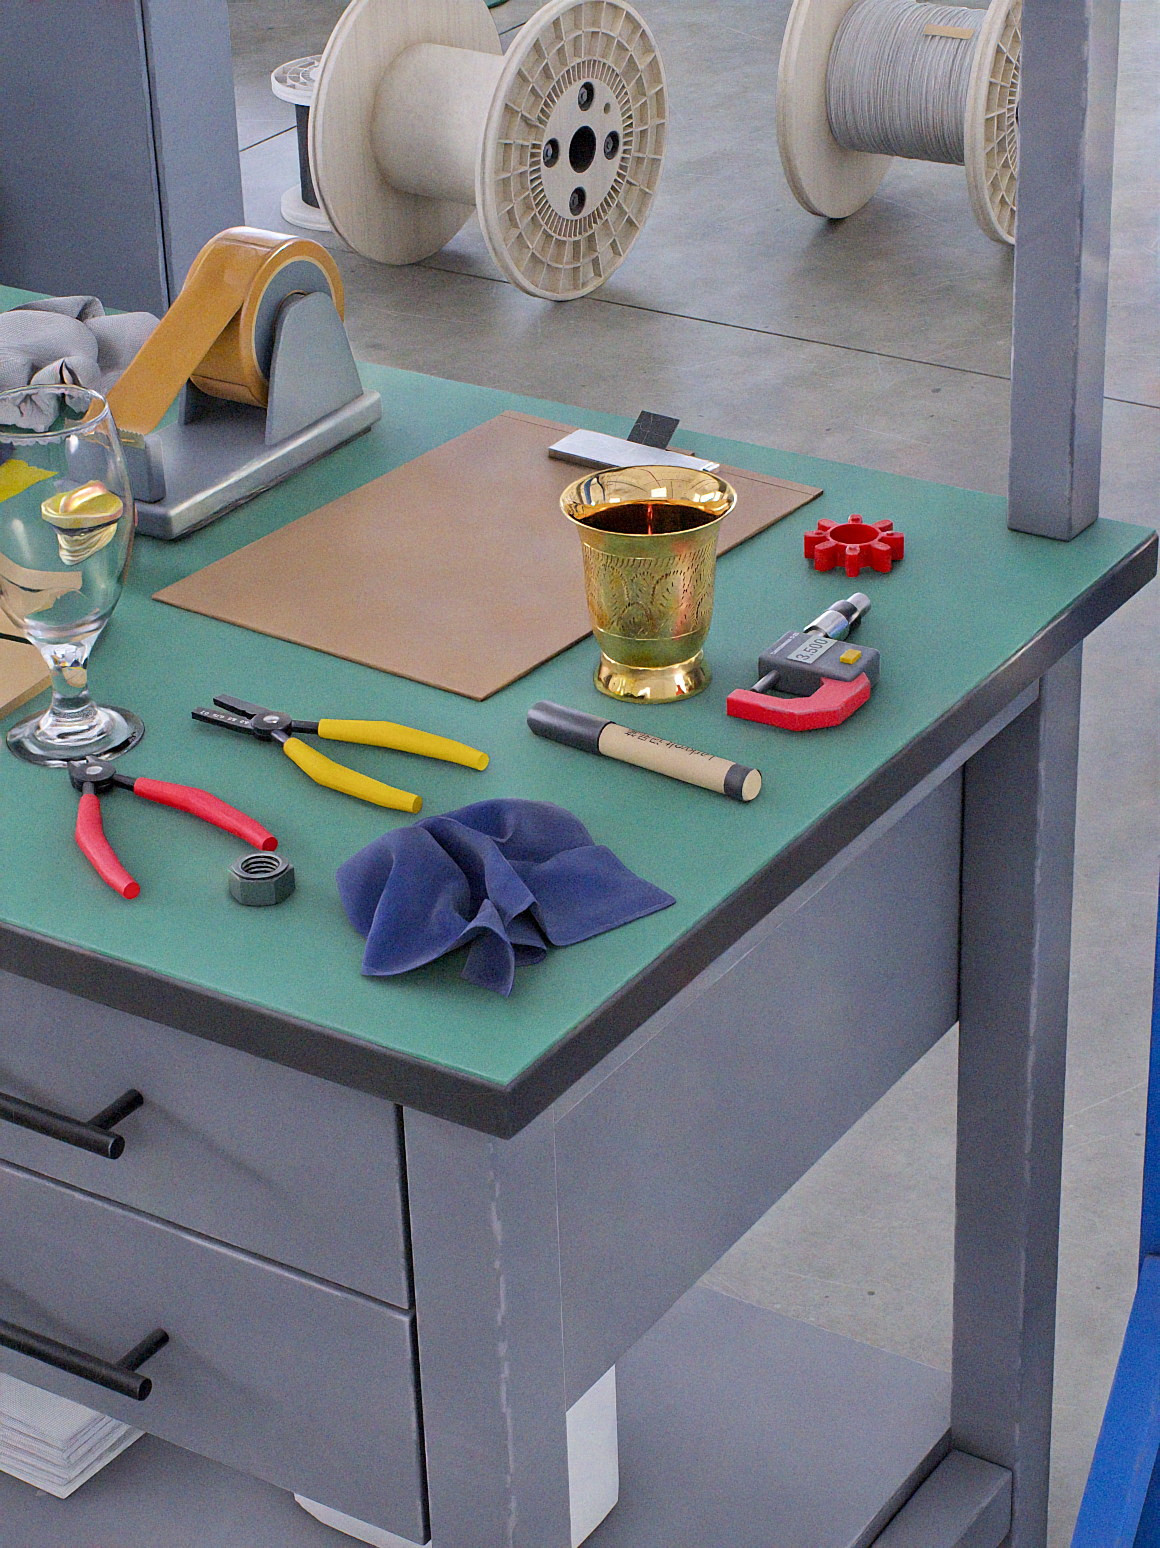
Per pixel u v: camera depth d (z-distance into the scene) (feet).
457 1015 4.960
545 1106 4.904
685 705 5.806
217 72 12.294
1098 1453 6.863
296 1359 5.453
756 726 5.731
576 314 14.975
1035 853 6.523
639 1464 7.183
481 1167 5.037
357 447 6.848
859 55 15.397
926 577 6.227
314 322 6.688
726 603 6.156
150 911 5.251
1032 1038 6.715
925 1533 7.040
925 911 6.548
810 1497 7.074
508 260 14.654
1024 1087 6.772
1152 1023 6.664
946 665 5.910
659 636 5.752
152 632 6.122
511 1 19.417
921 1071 9.609
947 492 6.562
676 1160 5.898
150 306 12.430
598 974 5.048
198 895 5.289
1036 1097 6.798
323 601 6.192
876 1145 9.295
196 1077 5.301
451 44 15.434
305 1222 5.303
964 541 6.361
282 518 6.549
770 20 18.919
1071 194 6.035
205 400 6.806
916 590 6.180
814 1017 6.236
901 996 6.545
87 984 5.196
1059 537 6.340
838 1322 8.613
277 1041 5.016
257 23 19.177
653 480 5.868
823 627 5.923
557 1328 5.307
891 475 6.642
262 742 5.734
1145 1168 6.820
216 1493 7.143
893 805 5.931
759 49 18.436
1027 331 6.196
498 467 6.711
